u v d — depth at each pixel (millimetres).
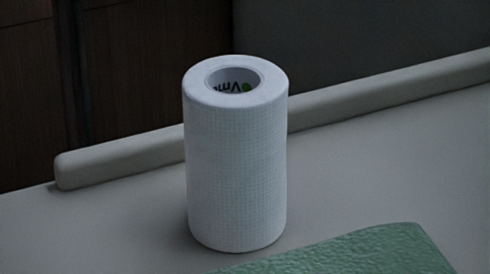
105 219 571
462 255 547
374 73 1302
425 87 648
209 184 531
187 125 526
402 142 620
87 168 586
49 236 562
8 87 1564
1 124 1587
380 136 625
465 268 539
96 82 1613
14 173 1632
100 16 1566
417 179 594
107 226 567
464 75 655
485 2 1072
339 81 1388
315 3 1398
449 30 1139
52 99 1599
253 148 520
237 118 510
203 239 551
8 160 1618
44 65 1569
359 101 634
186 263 545
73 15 1053
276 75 528
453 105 648
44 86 1584
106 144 593
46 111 1604
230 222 539
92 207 579
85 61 1086
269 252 550
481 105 647
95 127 1648
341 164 605
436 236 558
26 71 1563
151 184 593
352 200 581
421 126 632
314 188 589
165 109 1680
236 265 528
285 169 545
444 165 603
